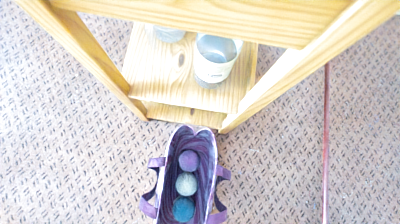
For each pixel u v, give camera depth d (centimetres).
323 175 66.5
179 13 19.8
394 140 85.3
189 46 53.5
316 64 23.5
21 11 86.3
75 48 28.5
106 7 20.5
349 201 78.8
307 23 18.6
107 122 79.0
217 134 80.9
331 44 19.7
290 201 77.3
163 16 20.5
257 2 17.1
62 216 71.1
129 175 75.4
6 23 84.7
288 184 78.6
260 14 18.4
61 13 23.1
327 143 68.2
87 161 75.5
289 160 80.6
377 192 80.3
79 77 82.0
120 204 73.1
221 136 80.8
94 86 81.6
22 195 71.7
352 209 78.3
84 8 21.2
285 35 20.6
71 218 71.2
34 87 79.9
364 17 16.1
